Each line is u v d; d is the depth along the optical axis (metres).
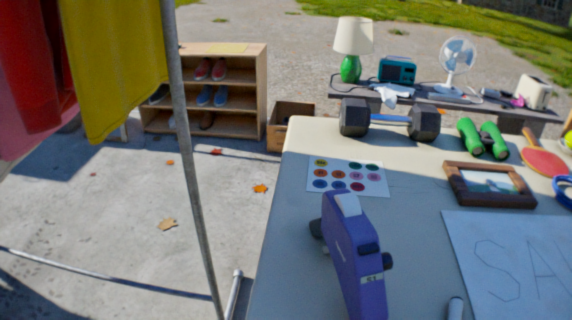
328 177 0.709
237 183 1.895
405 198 0.650
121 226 1.570
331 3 9.037
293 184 0.690
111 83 0.494
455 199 0.644
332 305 0.447
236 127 2.379
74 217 1.604
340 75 2.238
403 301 0.447
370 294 0.365
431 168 0.741
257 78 2.045
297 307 0.445
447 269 0.492
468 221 0.580
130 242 1.482
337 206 0.427
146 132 2.415
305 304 0.449
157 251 1.445
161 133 2.400
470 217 0.590
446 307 0.431
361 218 0.405
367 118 0.817
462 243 0.533
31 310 1.101
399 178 0.708
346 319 0.426
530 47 6.082
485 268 0.482
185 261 1.404
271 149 2.168
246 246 1.491
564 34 9.803
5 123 0.553
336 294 0.463
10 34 0.380
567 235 0.526
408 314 0.427
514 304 0.415
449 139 0.863
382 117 0.840
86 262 1.355
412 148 0.818
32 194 1.749
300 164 0.753
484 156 0.789
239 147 2.232
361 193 0.662
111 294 1.225
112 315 1.141
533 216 0.581
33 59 0.428
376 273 0.371
